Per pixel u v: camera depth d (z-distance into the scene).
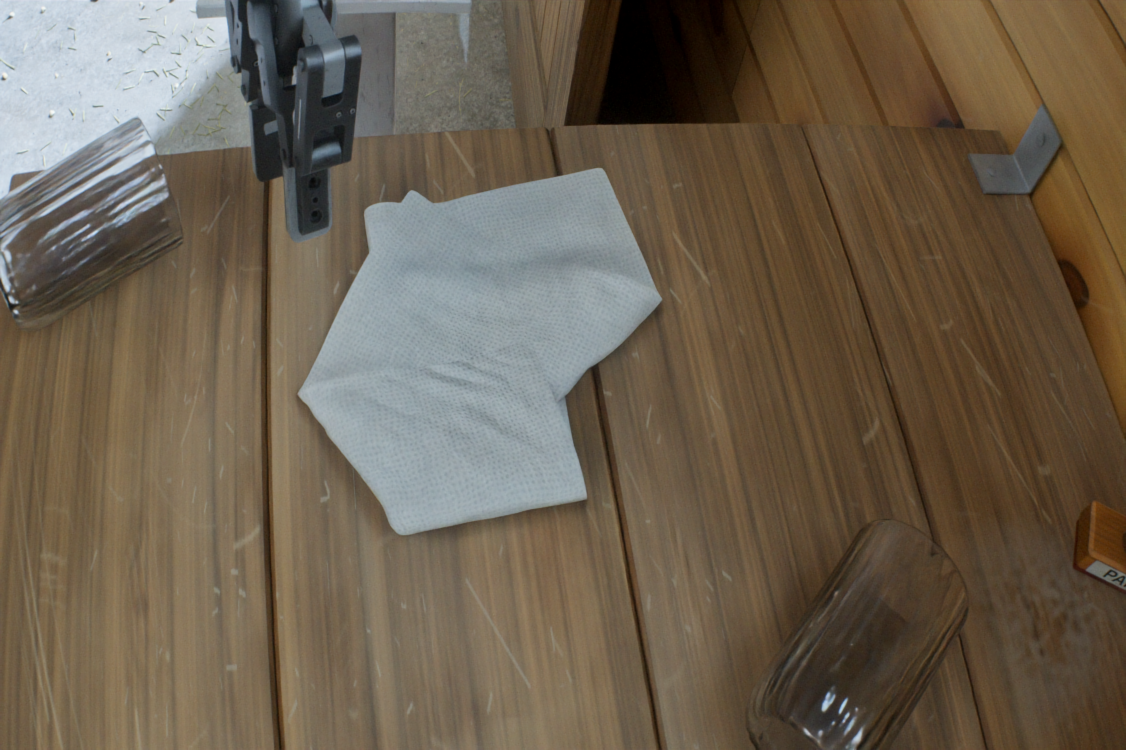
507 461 0.446
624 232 0.549
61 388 0.455
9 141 1.455
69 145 1.466
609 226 0.550
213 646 0.409
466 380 0.476
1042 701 0.449
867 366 0.532
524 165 0.564
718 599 0.455
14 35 1.572
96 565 0.417
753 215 0.571
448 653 0.426
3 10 1.601
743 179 0.584
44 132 1.473
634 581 0.456
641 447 0.488
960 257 0.583
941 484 0.502
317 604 0.427
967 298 0.568
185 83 1.559
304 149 0.399
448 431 0.454
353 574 0.436
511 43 1.608
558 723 0.418
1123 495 0.516
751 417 0.505
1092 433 0.534
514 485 0.442
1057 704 0.449
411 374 0.474
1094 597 0.481
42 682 0.386
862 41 0.848
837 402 0.518
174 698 0.395
